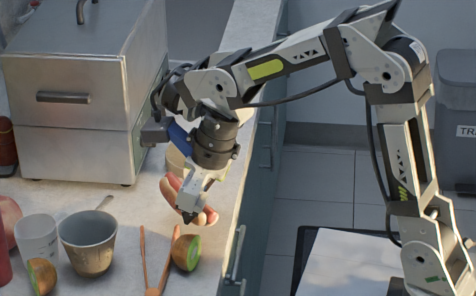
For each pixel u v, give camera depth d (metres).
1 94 1.779
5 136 1.520
